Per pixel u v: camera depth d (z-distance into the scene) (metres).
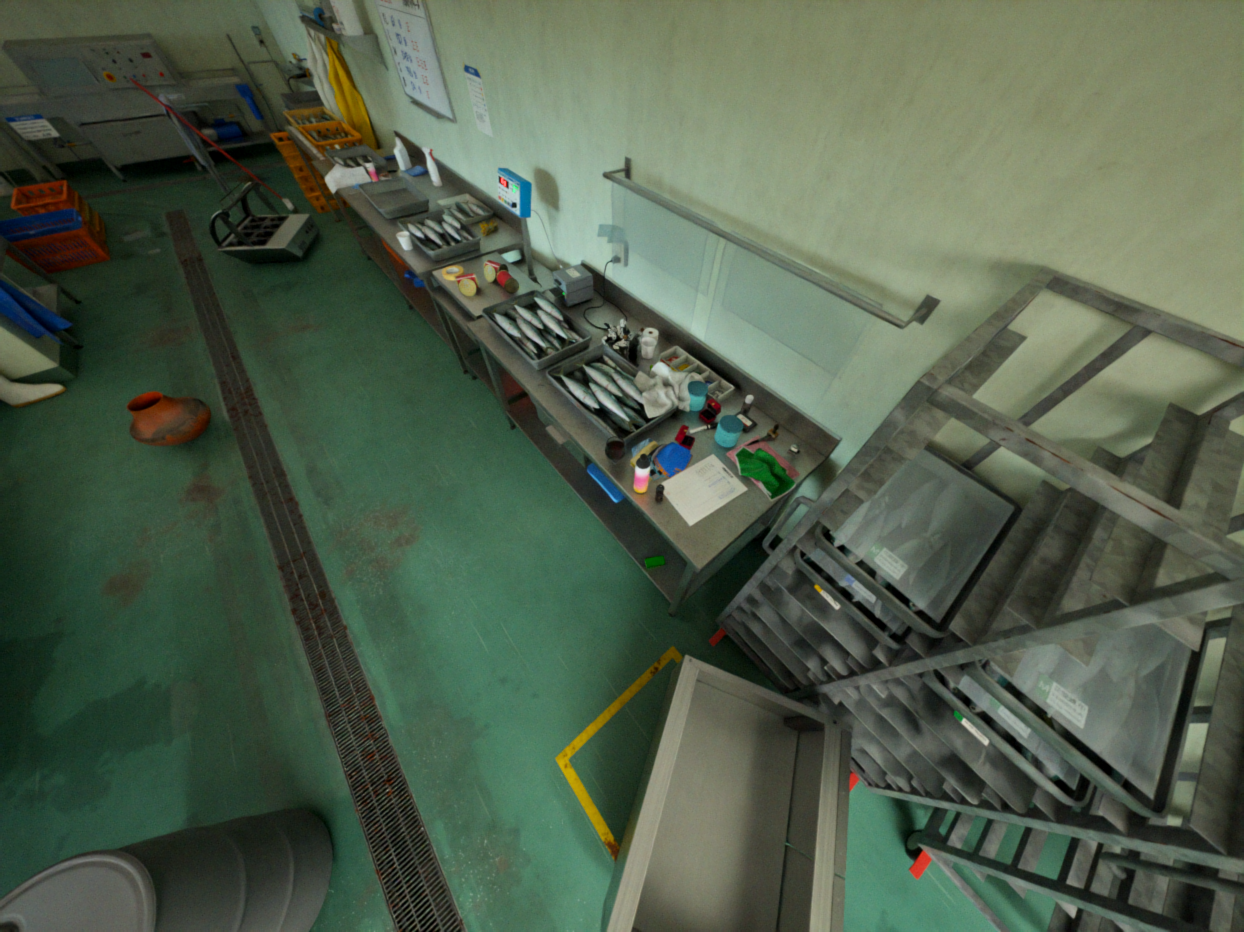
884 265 1.121
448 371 3.087
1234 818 0.643
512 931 1.373
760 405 1.761
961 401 0.581
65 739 1.638
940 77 0.853
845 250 1.180
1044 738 0.812
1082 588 0.692
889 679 1.082
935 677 0.958
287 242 3.799
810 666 1.367
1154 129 0.688
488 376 2.780
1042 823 0.892
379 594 2.045
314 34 3.935
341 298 3.624
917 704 1.049
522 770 1.640
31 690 1.735
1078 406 0.955
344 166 3.230
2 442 2.521
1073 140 0.761
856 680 1.188
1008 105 0.800
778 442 1.664
